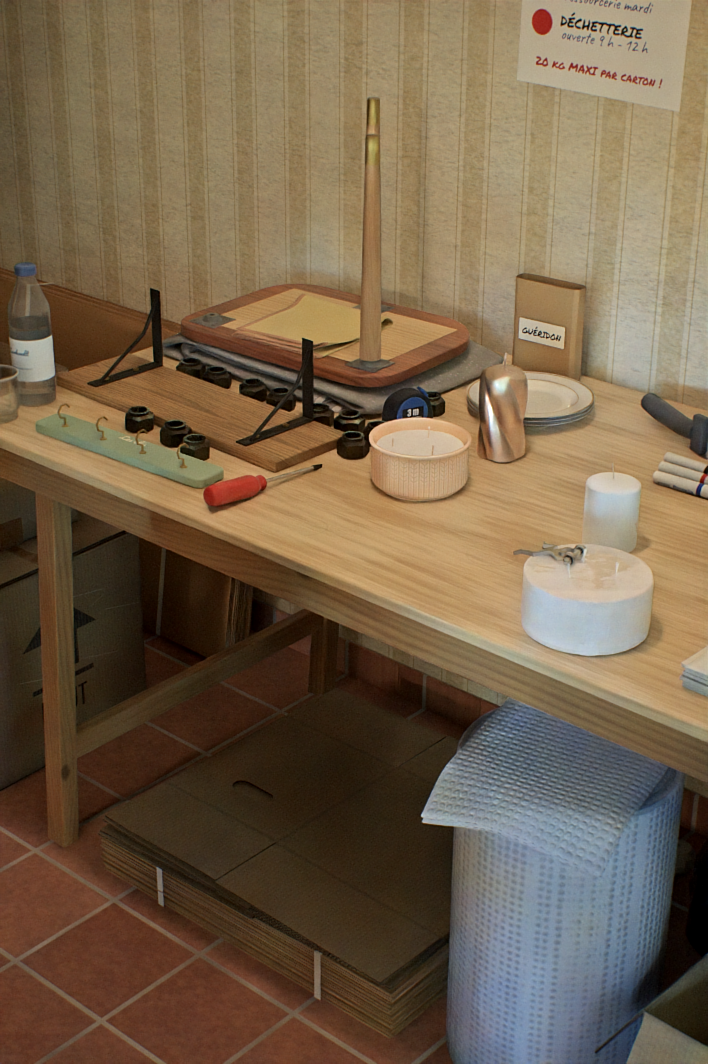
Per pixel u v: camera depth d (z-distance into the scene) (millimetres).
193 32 3099
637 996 2272
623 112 2547
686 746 1839
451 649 2035
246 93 3059
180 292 3359
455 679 3194
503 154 2721
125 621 3121
